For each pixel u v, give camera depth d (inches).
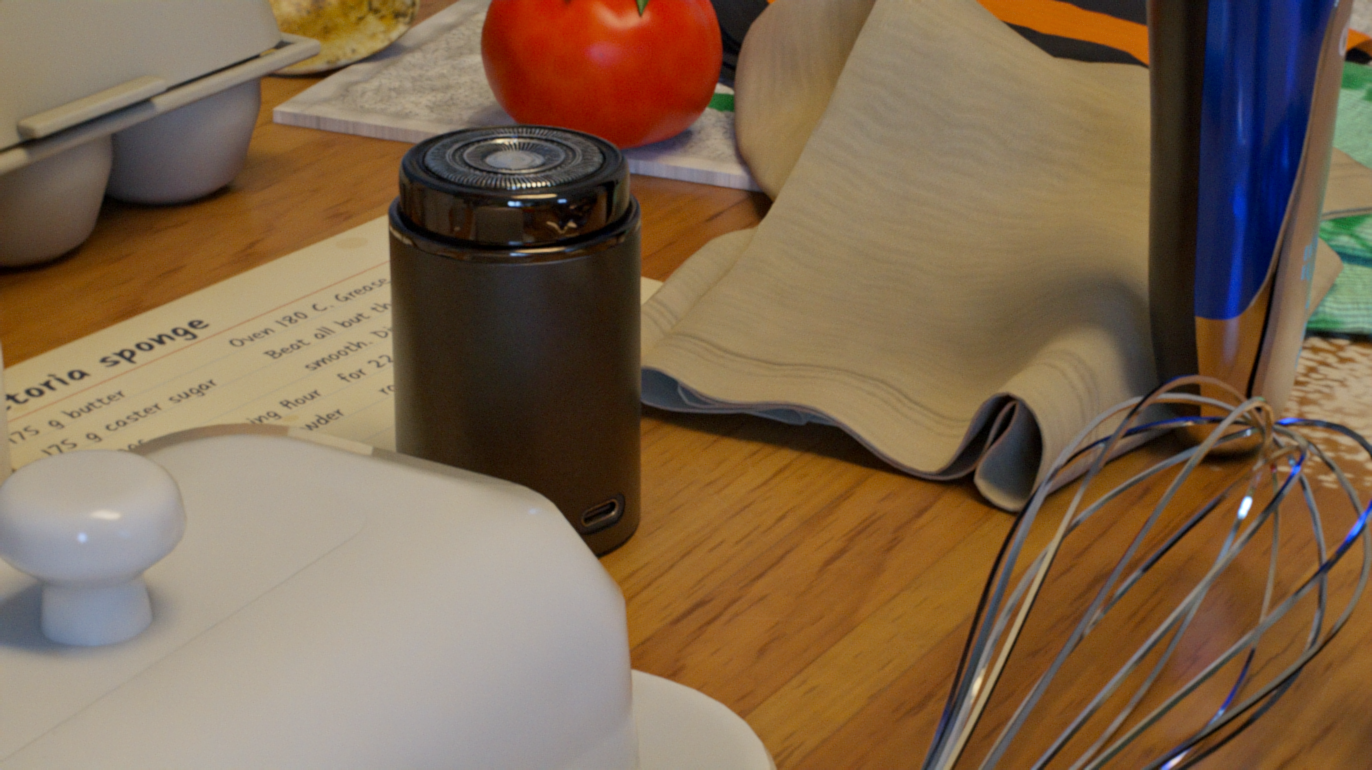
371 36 31.05
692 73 27.92
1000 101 25.95
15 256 25.65
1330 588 20.68
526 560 15.82
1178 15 21.02
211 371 23.82
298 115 29.57
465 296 19.97
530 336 20.05
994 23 26.55
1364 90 29.08
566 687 15.88
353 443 17.15
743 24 30.96
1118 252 24.60
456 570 15.57
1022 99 25.95
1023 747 18.63
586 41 27.47
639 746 17.79
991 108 25.95
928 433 22.70
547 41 27.55
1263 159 21.23
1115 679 16.59
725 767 17.27
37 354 24.22
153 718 13.97
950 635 19.97
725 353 23.59
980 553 21.11
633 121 27.82
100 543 14.25
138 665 14.47
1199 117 21.22
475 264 19.86
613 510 21.00
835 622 20.12
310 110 29.64
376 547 15.65
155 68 26.01
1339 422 23.29
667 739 17.72
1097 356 22.27
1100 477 22.30
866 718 18.94
